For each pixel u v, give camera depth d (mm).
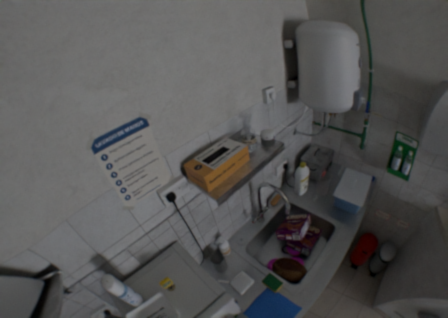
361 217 1017
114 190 560
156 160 638
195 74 639
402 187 1053
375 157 1176
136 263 687
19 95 273
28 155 325
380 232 1366
